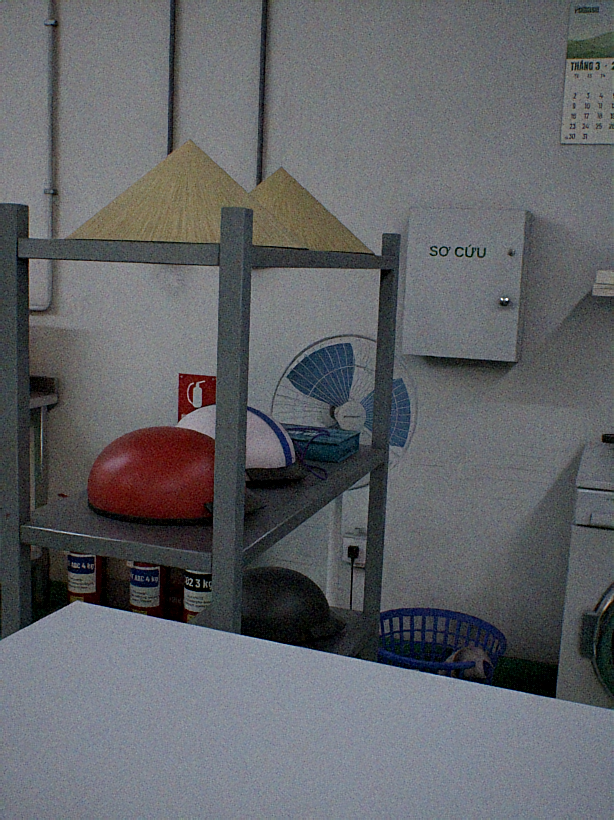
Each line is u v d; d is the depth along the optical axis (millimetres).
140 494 1481
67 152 3451
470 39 2934
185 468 1491
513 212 2817
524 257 2851
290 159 3178
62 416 3613
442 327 2934
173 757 913
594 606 2471
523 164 2933
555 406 3003
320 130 3130
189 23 3229
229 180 1506
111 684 1063
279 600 2053
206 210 1418
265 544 1466
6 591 1482
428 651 3250
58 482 3660
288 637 2046
